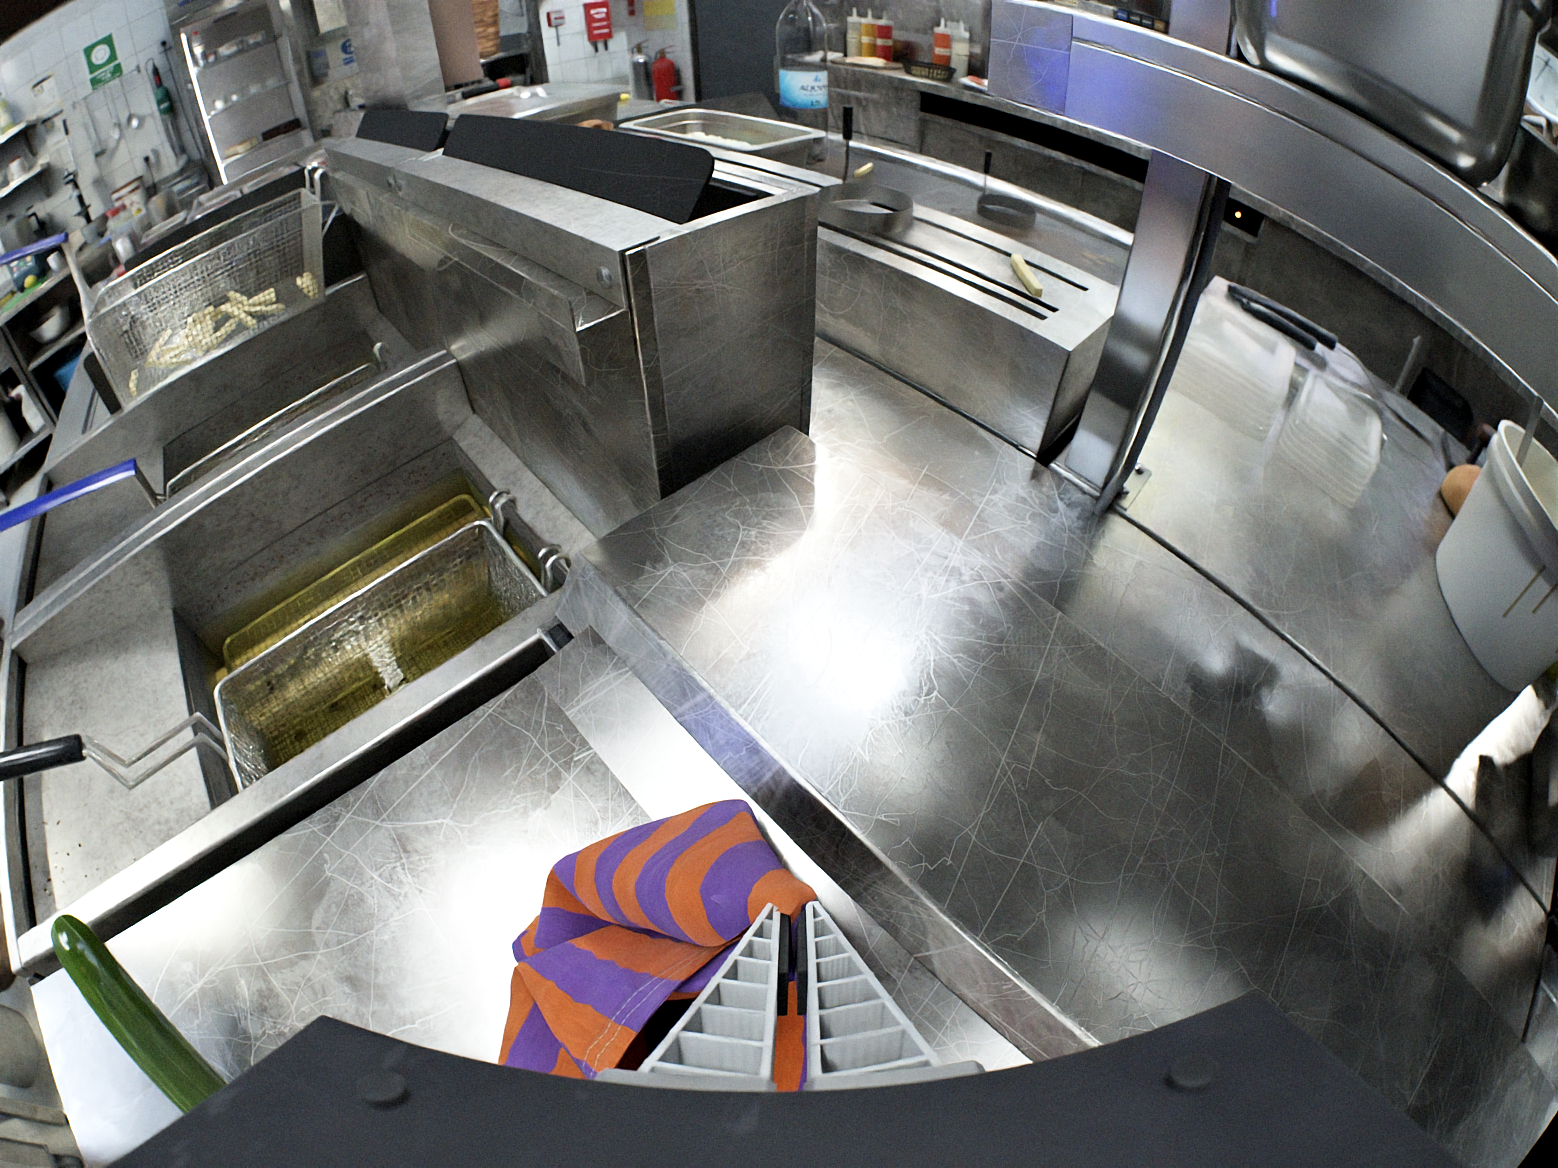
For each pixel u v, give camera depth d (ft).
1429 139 0.240
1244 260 4.414
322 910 0.946
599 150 1.194
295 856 1.017
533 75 14.697
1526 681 0.687
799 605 1.053
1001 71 0.561
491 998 0.853
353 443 2.039
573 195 1.213
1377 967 0.420
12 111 5.026
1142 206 1.004
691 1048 0.275
